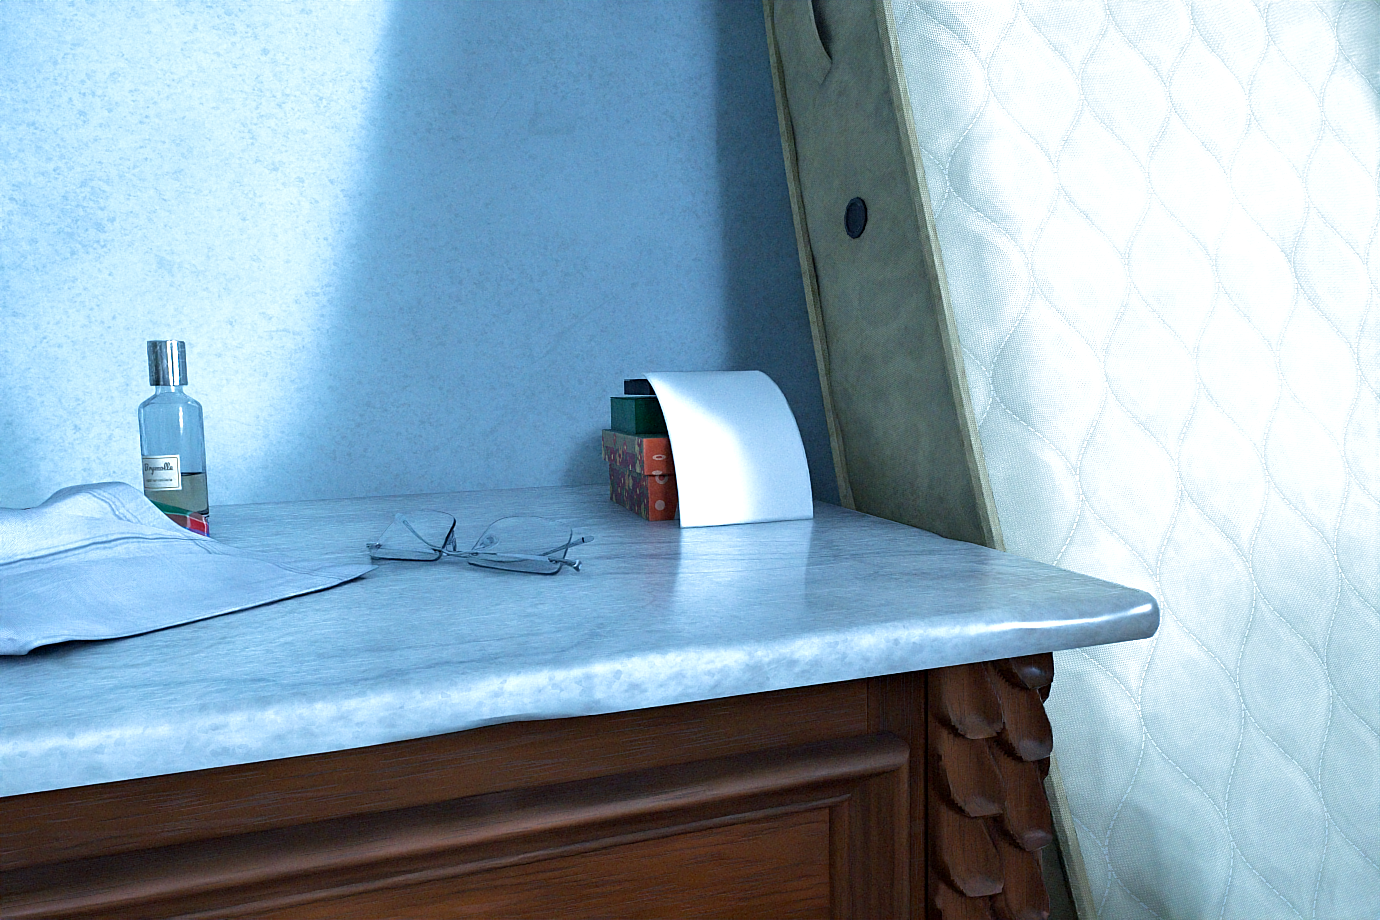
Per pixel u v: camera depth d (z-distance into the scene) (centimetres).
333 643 32.8
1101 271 57.1
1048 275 55.7
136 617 36.2
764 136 88.0
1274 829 50.2
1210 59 65.2
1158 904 46.6
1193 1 65.9
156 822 30.1
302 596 40.4
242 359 75.1
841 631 33.1
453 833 31.1
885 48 57.5
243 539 56.2
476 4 78.8
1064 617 35.9
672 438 58.0
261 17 73.7
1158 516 53.9
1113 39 62.5
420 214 78.7
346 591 41.2
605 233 83.9
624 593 39.6
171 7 71.7
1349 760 53.7
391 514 65.7
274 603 39.2
